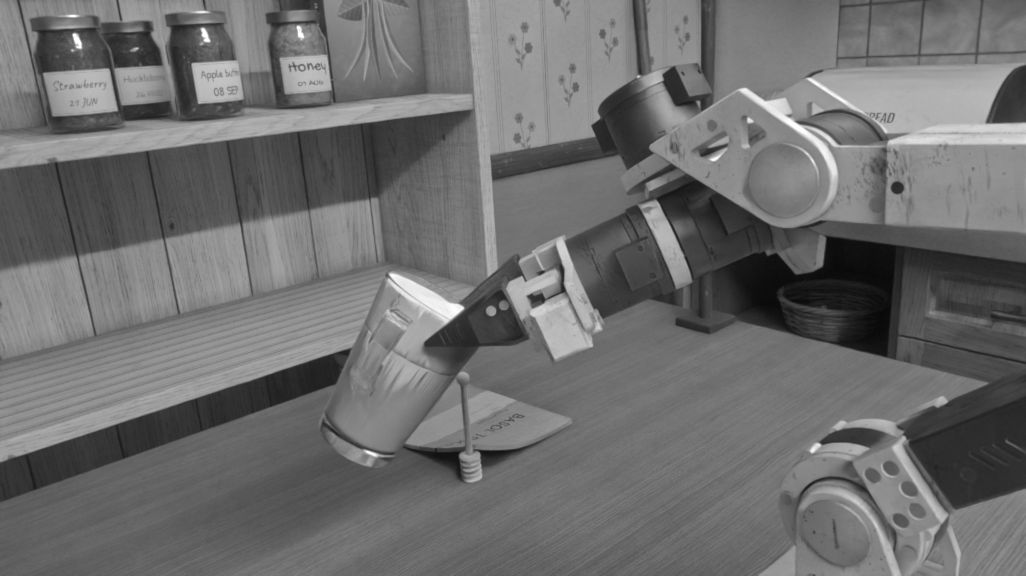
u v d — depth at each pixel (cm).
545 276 43.7
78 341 112.4
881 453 39.1
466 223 124.1
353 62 114.4
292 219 131.9
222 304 125.3
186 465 82.3
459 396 93.4
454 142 121.4
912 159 35.1
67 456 115.2
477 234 122.7
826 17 177.4
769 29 188.2
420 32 120.7
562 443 81.8
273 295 128.4
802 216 38.6
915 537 39.9
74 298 112.0
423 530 68.5
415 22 119.8
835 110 41.8
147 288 118.4
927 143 34.5
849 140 38.6
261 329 112.5
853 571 41.7
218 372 97.9
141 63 103.4
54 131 93.9
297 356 104.2
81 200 110.4
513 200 165.6
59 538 70.8
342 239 138.8
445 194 126.5
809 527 42.7
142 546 68.9
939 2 159.7
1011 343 110.6
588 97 174.8
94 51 87.3
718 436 81.2
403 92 120.7
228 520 71.9
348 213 138.7
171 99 108.5
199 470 81.1
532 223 170.4
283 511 72.8
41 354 108.2
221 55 94.8
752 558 62.2
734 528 66.0
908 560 40.3
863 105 148.0
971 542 62.4
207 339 109.8
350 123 103.1
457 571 62.9
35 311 109.1
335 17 111.3
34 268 108.1
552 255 49.2
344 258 139.8
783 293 155.0
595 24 172.1
